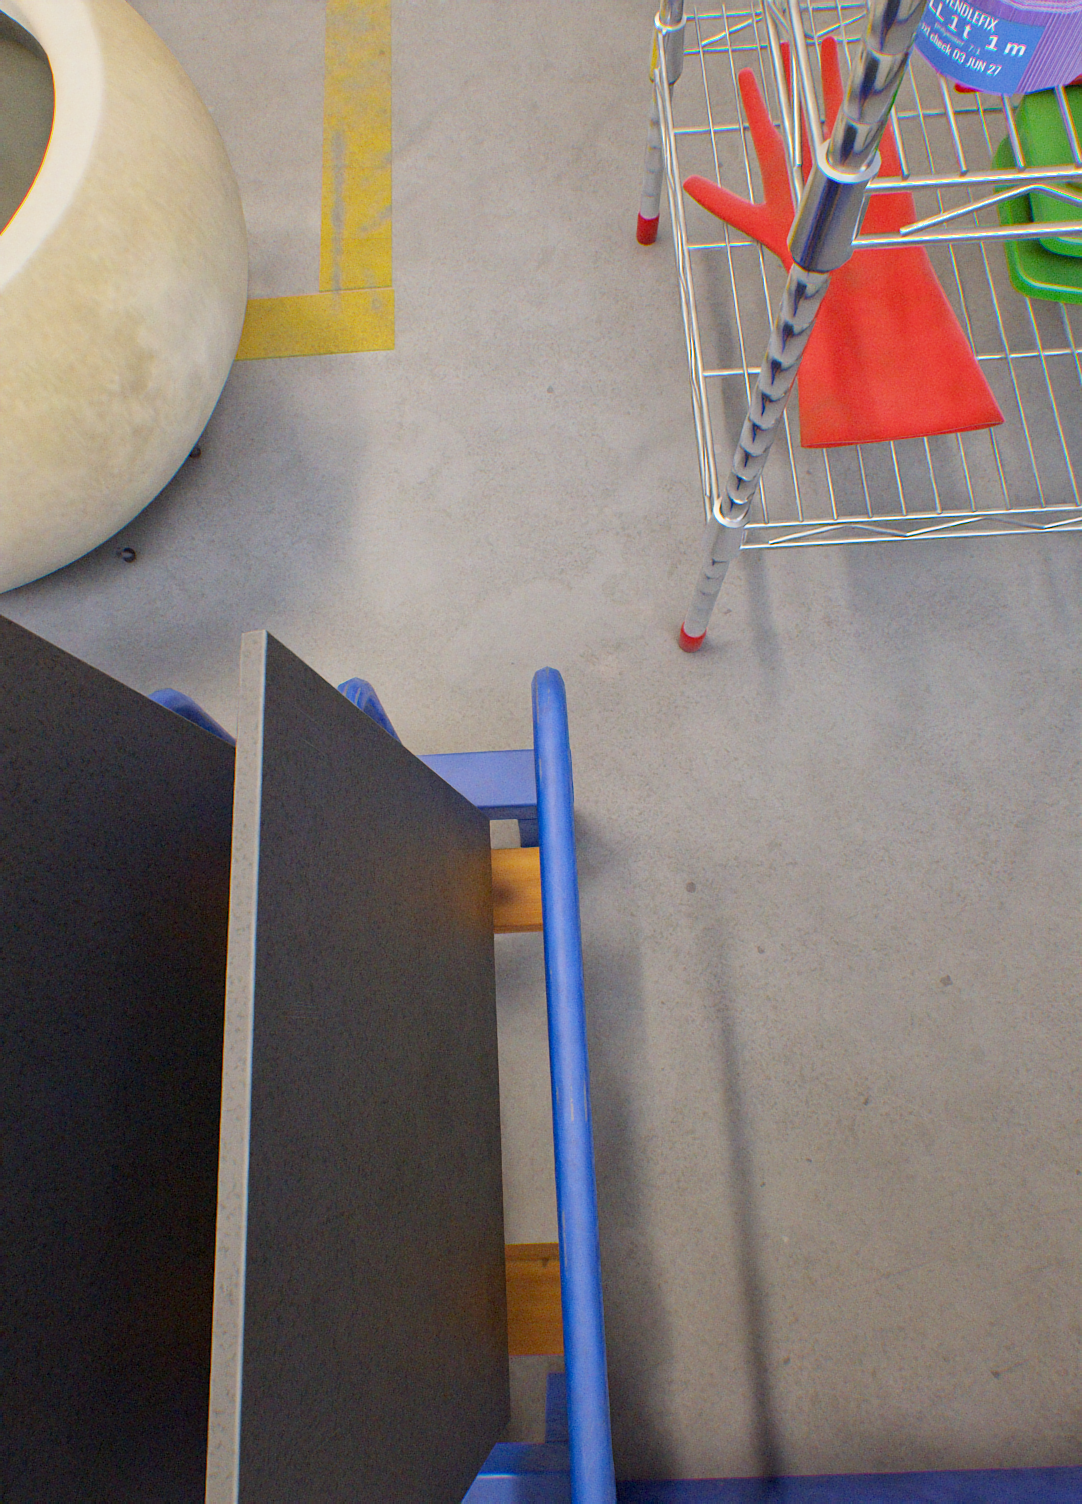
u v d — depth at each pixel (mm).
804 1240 675
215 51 1039
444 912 480
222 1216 265
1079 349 634
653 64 760
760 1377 652
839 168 359
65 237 562
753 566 828
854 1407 644
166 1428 357
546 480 863
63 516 631
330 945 339
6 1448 282
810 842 757
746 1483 626
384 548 851
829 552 829
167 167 612
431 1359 394
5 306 549
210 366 669
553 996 377
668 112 711
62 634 842
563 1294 349
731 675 800
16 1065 303
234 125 1006
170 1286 369
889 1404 643
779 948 734
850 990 723
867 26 314
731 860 756
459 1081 474
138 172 593
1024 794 759
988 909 735
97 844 355
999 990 717
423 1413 379
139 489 671
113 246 580
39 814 326
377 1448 332
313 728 345
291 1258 287
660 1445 643
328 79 1018
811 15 727
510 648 817
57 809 335
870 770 771
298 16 1048
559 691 420
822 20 1009
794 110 396
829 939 734
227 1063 277
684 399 881
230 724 809
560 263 932
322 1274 305
